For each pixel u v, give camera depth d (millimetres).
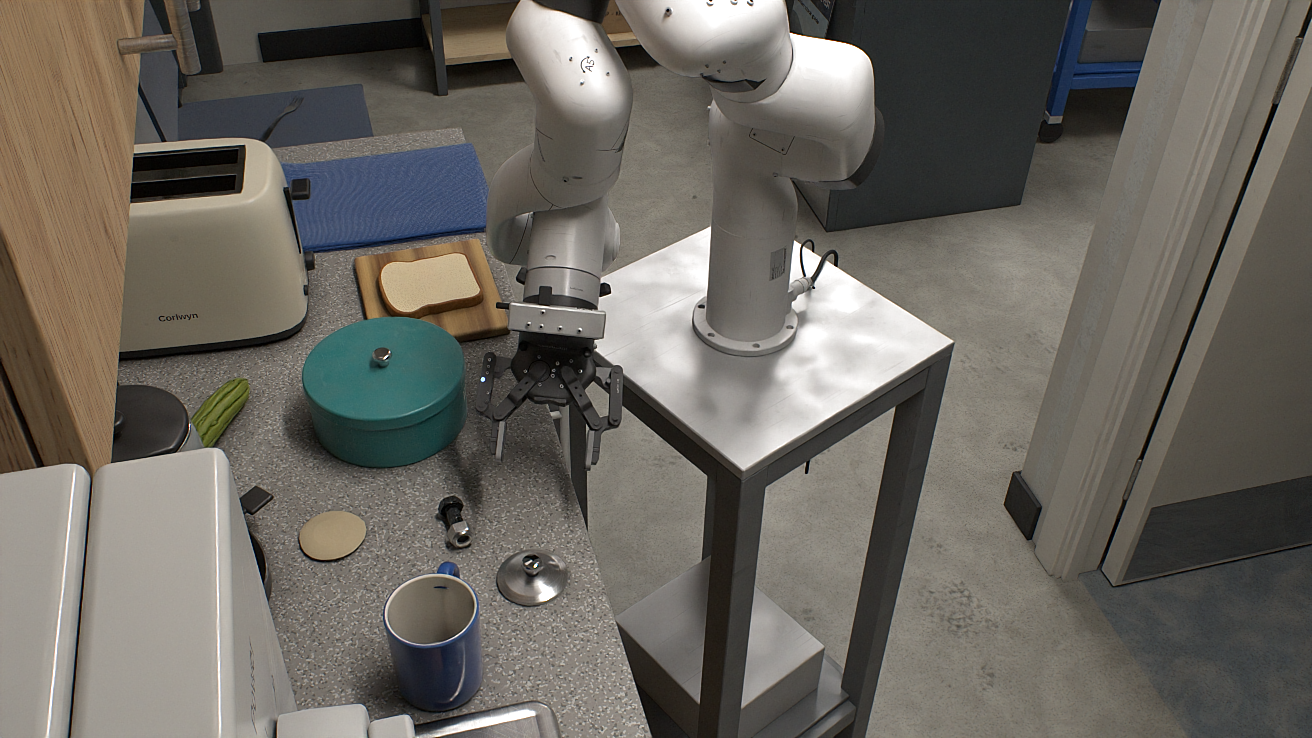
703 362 1460
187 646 258
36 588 266
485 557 1232
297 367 1443
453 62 3748
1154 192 1915
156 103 2392
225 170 1402
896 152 3180
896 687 2215
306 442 1350
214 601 267
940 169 3253
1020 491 2475
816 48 1189
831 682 1957
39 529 279
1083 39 3527
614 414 1231
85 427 521
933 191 3294
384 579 1208
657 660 1859
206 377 1427
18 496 286
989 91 3136
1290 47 1724
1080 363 2216
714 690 1595
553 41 1091
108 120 690
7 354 478
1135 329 2024
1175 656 2277
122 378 1423
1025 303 3071
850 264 3182
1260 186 1836
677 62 1035
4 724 241
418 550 1237
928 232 3298
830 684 1954
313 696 1107
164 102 2462
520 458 1337
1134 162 1975
